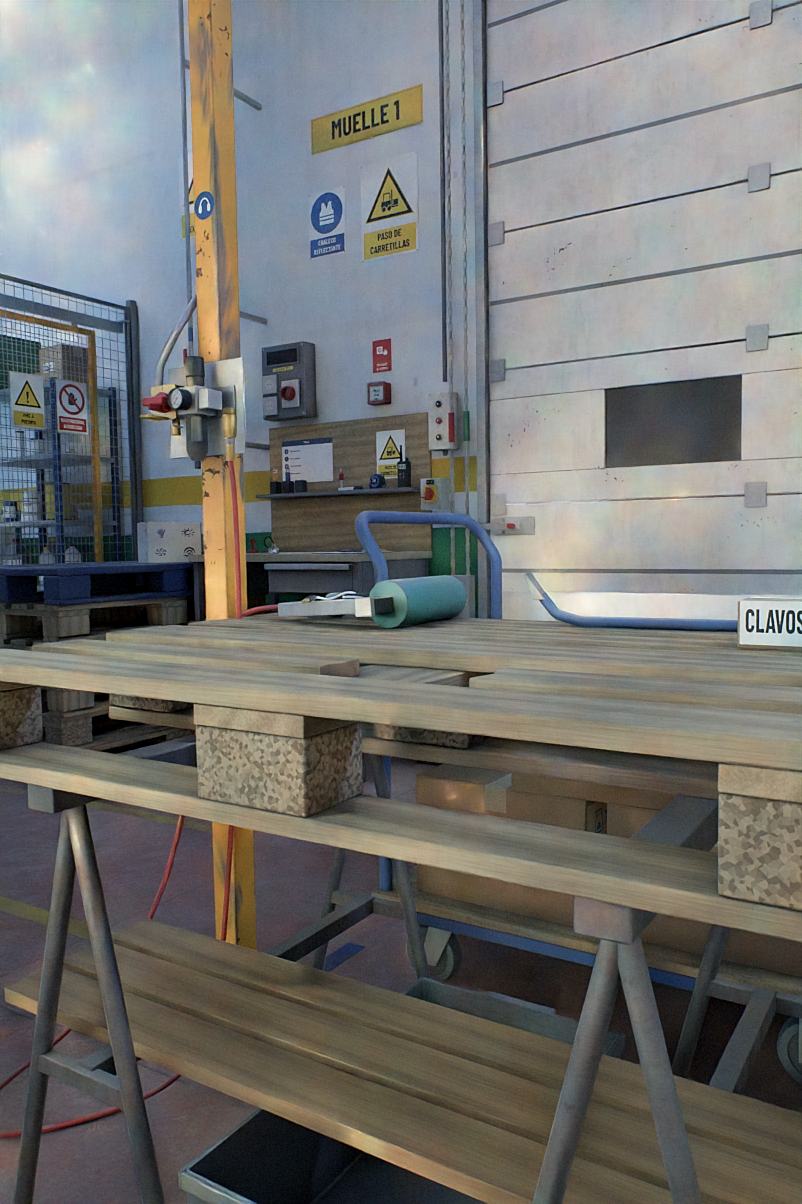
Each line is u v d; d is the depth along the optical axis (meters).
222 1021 1.256
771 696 0.806
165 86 4.638
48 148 5.143
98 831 3.019
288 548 4.383
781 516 3.153
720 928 1.382
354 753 0.939
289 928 2.238
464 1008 1.513
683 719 0.712
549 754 1.119
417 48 3.858
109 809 3.266
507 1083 1.097
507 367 3.664
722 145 3.176
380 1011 1.270
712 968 1.394
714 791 0.988
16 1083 1.609
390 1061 1.148
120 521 4.981
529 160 3.557
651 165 3.309
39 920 2.306
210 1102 1.546
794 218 3.069
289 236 4.282
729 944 1.587
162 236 4.718
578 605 2.406
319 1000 1.303
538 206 3.549
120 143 4.836
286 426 4.342
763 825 0.649
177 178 4.636
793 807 0.637
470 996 1.505
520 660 1.101
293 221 4.264
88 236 5.015
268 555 3.724
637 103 3.321
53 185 5.141
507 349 3.659
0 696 1.179
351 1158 1.382
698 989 1.408
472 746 1.163
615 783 1.047
